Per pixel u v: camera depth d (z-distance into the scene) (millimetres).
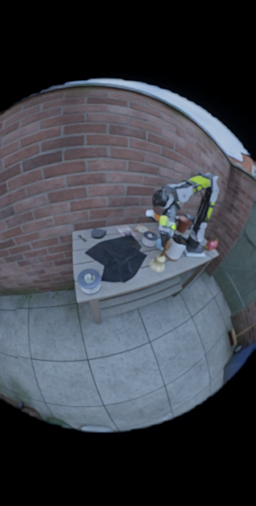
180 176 527
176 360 574
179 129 231
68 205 566
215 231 1033
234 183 411
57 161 369
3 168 265
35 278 931
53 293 1149
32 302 1042
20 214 498
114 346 781
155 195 359
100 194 563
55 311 1004
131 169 481
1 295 1010
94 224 700
